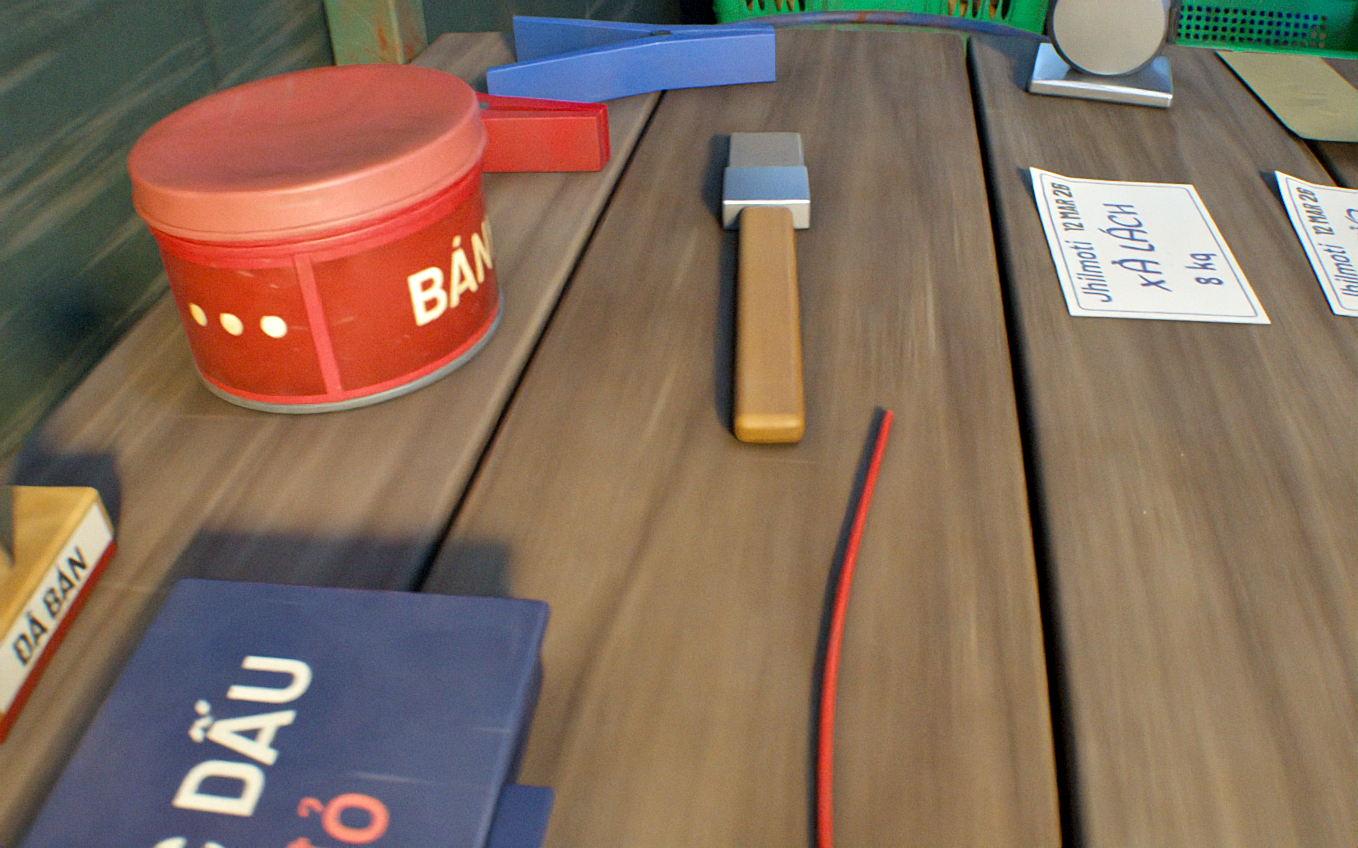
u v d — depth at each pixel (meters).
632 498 0.249
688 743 0.195
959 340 0.294
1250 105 0.426
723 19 1.336
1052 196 0.358
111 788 0.168
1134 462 0.250
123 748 0.175
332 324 0.267
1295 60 0.465
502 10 0.830
